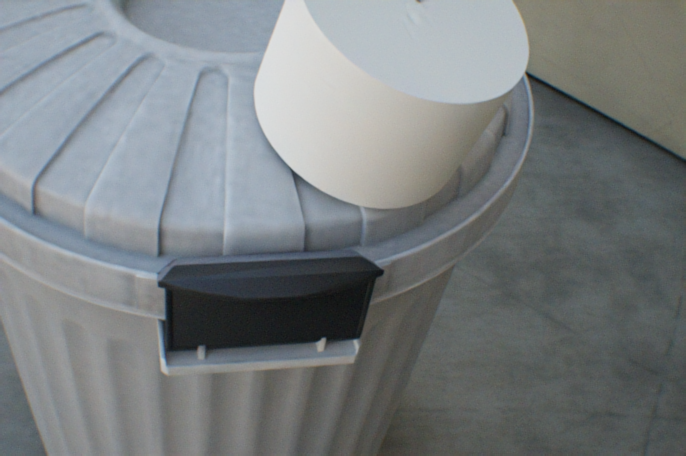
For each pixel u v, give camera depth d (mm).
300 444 687
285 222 499
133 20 613
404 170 485
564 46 1567
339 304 503
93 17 574
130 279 489
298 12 454
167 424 636
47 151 507
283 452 684
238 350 534
